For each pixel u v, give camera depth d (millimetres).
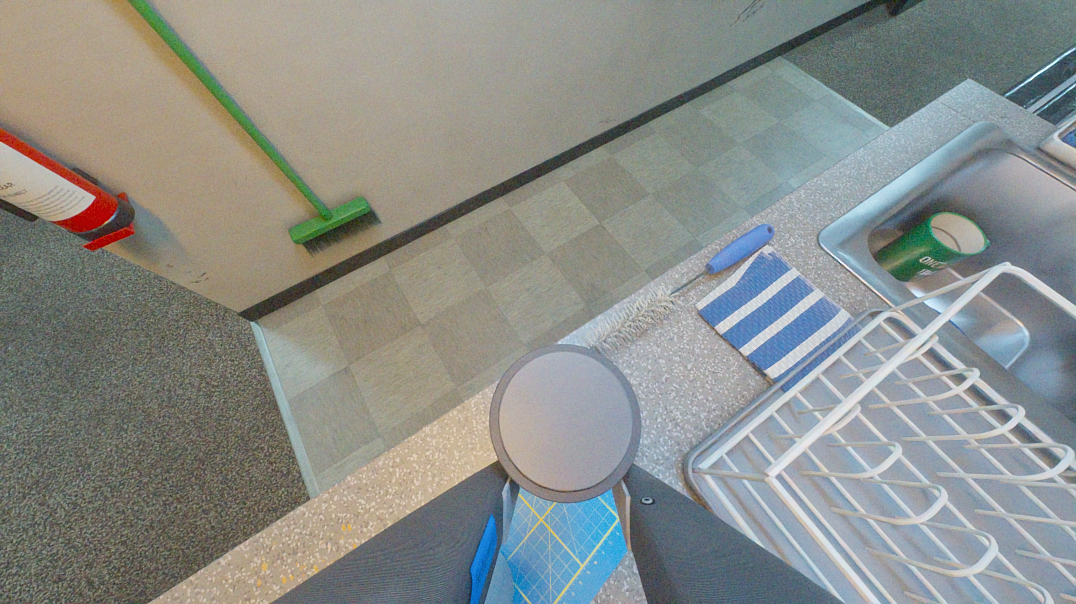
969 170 521
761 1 1587
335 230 1187
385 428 1202
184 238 989
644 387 356
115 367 1293
